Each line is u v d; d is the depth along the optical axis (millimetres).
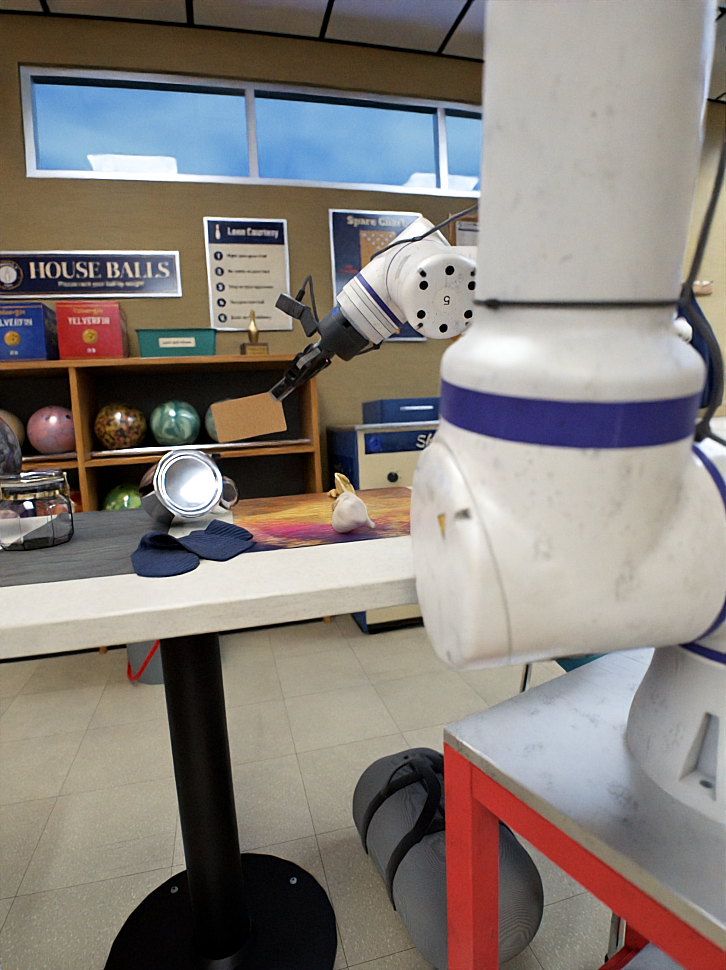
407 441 2123
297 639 2182
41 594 528
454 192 2711
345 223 2550
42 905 957
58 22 2168
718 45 2518
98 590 534
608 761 429
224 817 814
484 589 291
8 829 1157
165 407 2188
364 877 1005
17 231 2214
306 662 1966
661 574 302
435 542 356
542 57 240
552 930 869
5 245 2207
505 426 286
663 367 261
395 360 2692
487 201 290
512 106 258
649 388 259
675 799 379
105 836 1134
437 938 750
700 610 314
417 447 2136
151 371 2293
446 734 491
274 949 852
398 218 2613
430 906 766
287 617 506
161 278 2368
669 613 312
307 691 1750
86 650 2126
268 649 2097
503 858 810
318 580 534
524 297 279
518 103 255
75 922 921
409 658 1956
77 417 2011
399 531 740
